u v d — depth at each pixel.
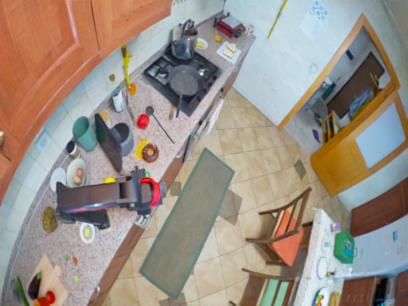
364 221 1.810
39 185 0.580
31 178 0.503
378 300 0.682
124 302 1.187
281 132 2.566
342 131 1.828
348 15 0.872
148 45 1.036
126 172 0.831
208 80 1.215
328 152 2.092
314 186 2.348
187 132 1.021
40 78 0.235
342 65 2.886
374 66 1.680
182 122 1.039
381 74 1.420
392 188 1.261
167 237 1.561
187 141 1.290
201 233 1.662
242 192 1.965
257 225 1.849
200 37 1.483
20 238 0.433
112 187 0.372
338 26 1.053
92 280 0.570
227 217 1.801
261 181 2.095
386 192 1.412
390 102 0.861
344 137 1.752
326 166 2.237
